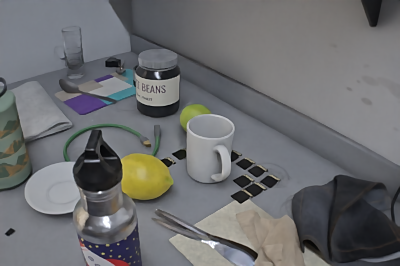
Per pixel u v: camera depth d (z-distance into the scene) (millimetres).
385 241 468
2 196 538
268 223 514
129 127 741
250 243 488
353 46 570
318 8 597
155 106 759
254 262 440
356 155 618
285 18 662
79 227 340
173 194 575
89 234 336
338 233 495
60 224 501
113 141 694
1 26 836
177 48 968
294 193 588
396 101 539
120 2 1049
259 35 729
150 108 764
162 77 726
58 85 902
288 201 571
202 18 848
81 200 339
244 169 638
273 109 747
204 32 860
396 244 454
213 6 804
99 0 999
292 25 655
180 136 721
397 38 501
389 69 531
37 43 931
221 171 591
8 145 514
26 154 567
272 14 683
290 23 657
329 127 668
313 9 606
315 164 661
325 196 548
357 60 573
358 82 586
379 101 565
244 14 740
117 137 707
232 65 824
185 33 919
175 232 505
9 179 539
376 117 579
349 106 617
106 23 1053
